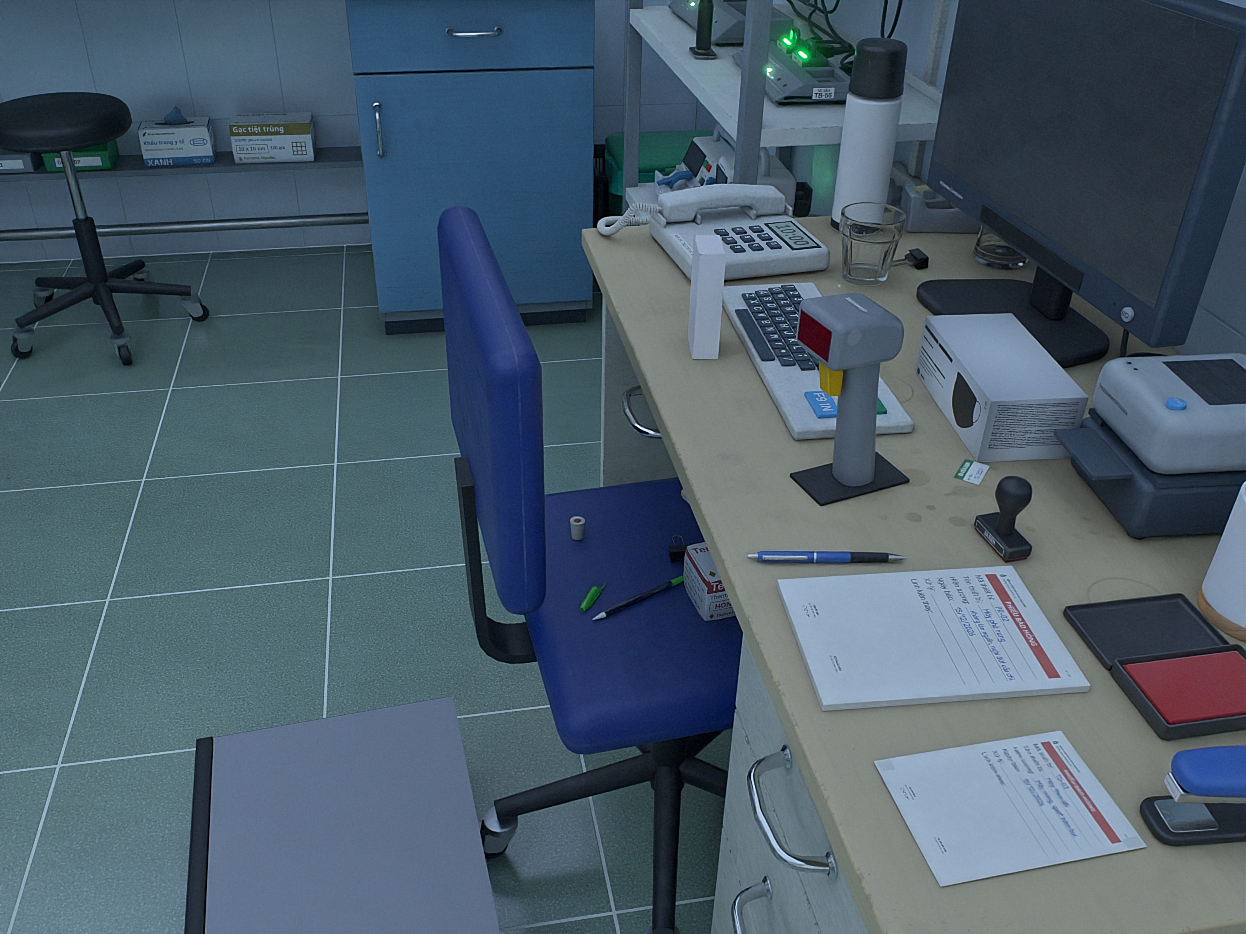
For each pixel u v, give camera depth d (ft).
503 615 6.673
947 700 2.763
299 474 7.892
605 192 10.455
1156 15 3.504
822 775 2.564
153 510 7.499
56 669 6.224
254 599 6.754
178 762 5.683
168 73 10.227
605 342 5.587
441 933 4.294
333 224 10.554
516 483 3.356
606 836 5.349
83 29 9.904
